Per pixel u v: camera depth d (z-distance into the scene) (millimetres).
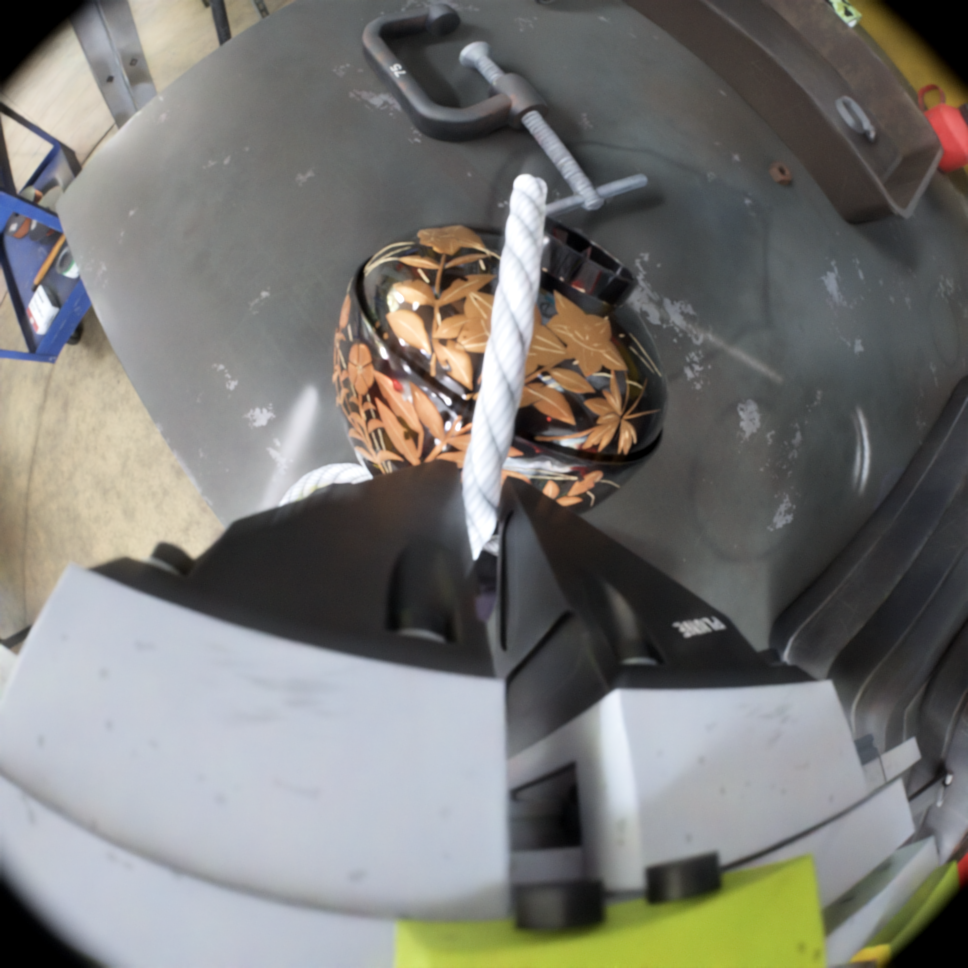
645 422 115
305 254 199
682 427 224
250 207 192
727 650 51
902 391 234
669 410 223
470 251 105
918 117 148
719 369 222
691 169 204
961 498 167
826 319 222
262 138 185
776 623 239
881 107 177
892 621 161
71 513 1050
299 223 196
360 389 112
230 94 175
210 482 212
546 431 102
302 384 209
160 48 787
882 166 203
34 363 961
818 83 189
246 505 215
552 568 61
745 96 190
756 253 213
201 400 205
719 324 218
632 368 110
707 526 233
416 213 200
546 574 62
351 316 110
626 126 198
